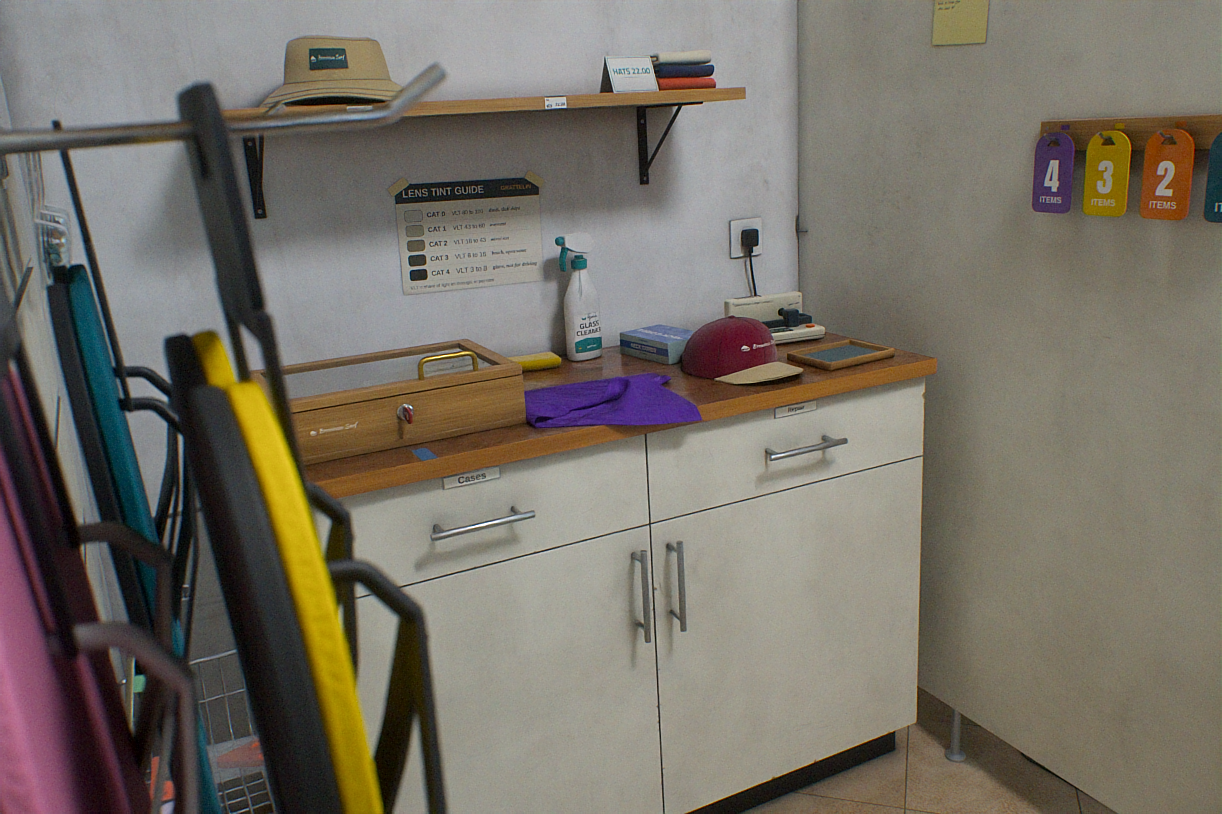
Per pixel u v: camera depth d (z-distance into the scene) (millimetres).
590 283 2067
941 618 2159
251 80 1777
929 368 1937
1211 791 1661
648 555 1757
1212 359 1533
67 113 1664
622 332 2118
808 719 2016
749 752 1963
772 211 2329
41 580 212
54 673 217
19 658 183
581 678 1747
